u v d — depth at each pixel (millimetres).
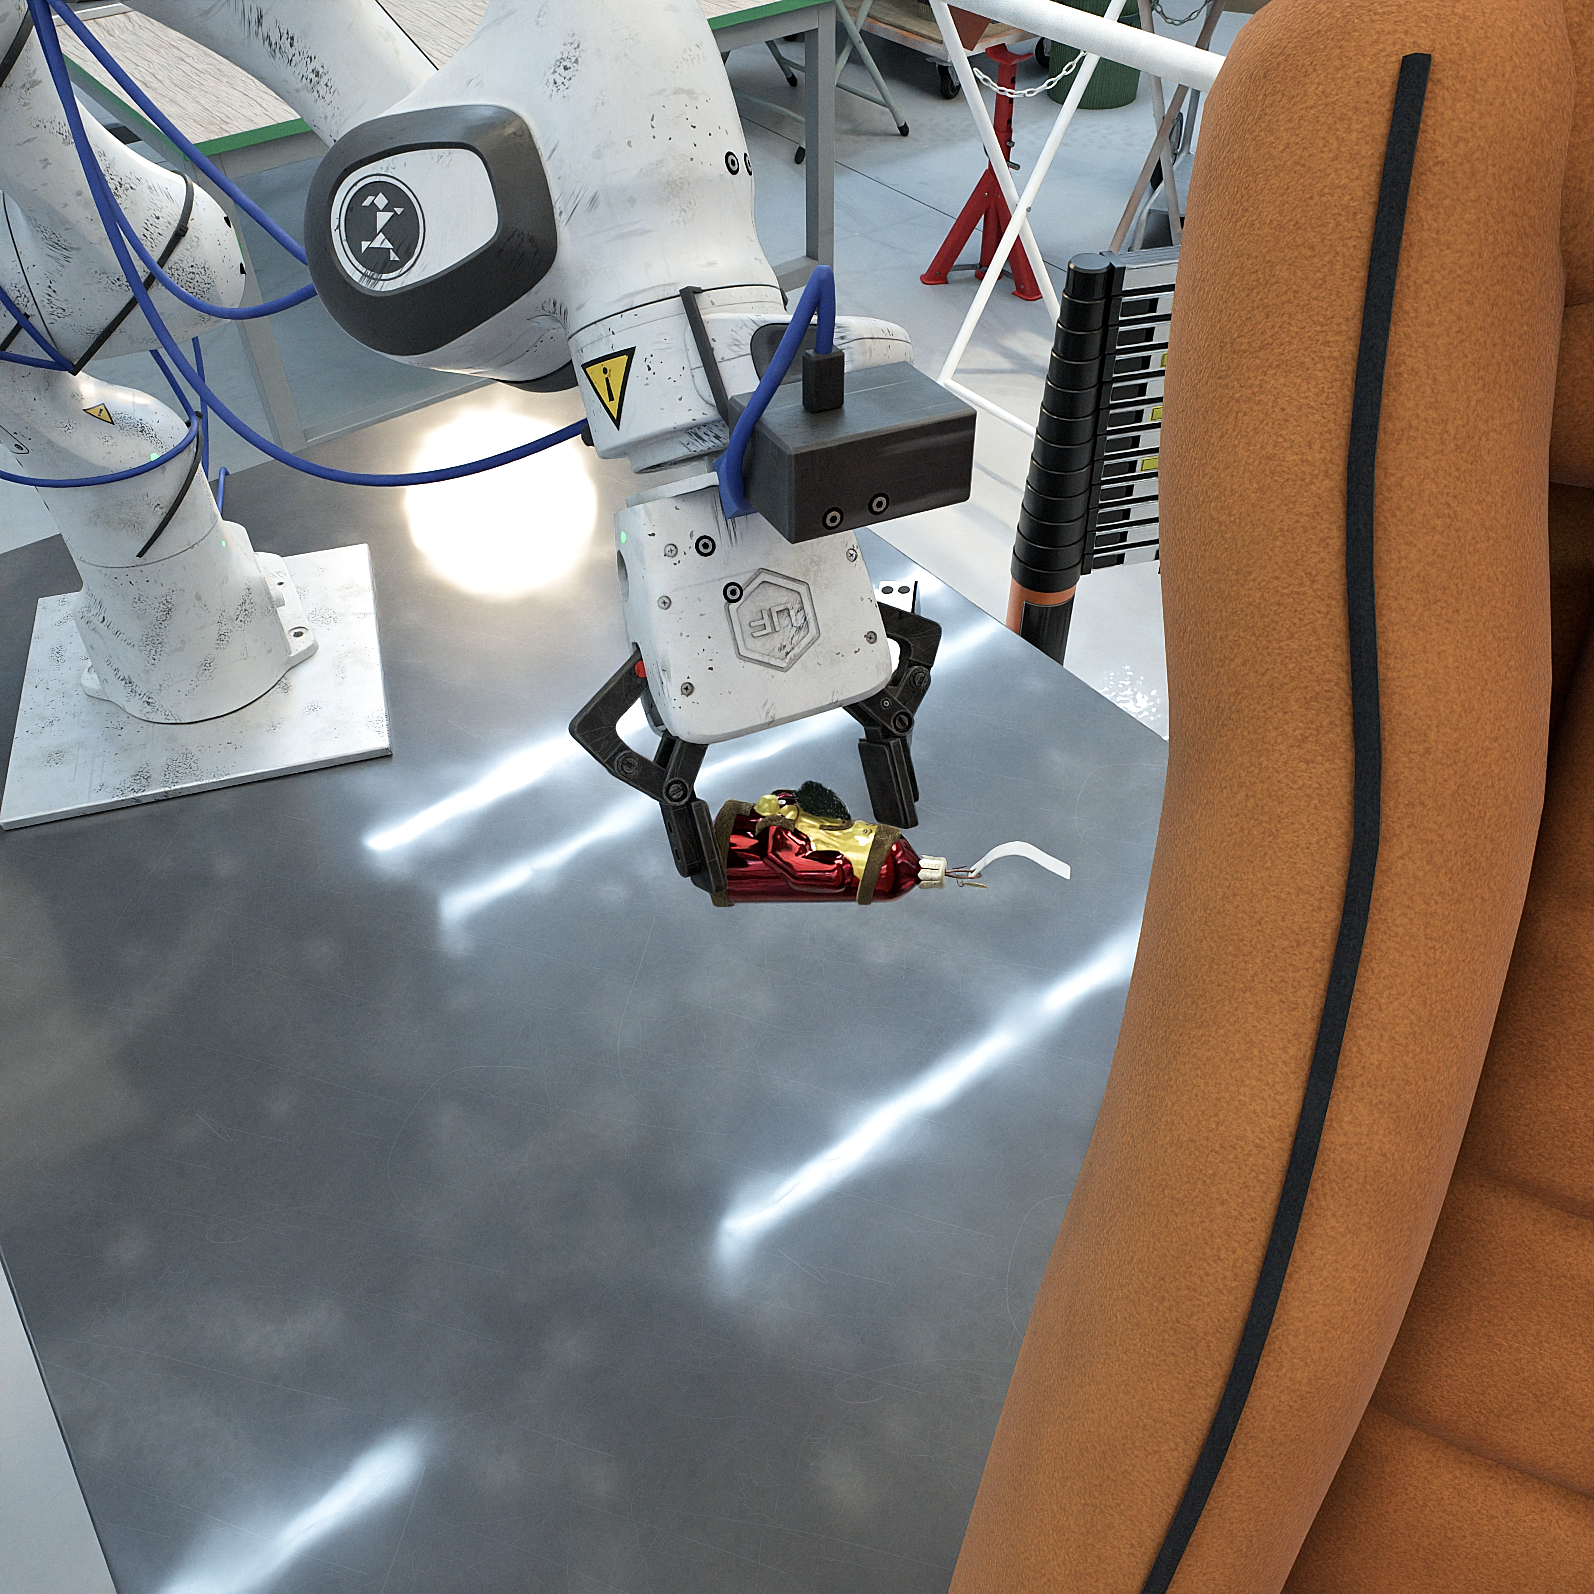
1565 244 265
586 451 1382
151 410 968
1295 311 264
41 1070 864
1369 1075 285
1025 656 1142
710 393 504
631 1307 749
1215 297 281
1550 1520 372
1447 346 257
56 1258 774
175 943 936
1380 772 270
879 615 561
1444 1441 384
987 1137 821
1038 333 3178
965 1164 808
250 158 2127
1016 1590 372
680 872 567
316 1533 671
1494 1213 360
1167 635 327
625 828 1007
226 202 2142
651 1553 662
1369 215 256
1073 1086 845
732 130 513
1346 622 269
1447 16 250
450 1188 802
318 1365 729
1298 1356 302
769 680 542
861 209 3698
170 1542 669
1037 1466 366
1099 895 955
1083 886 961
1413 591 265
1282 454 269
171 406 2992
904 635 587
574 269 511
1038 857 572
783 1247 773
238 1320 747
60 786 1031
